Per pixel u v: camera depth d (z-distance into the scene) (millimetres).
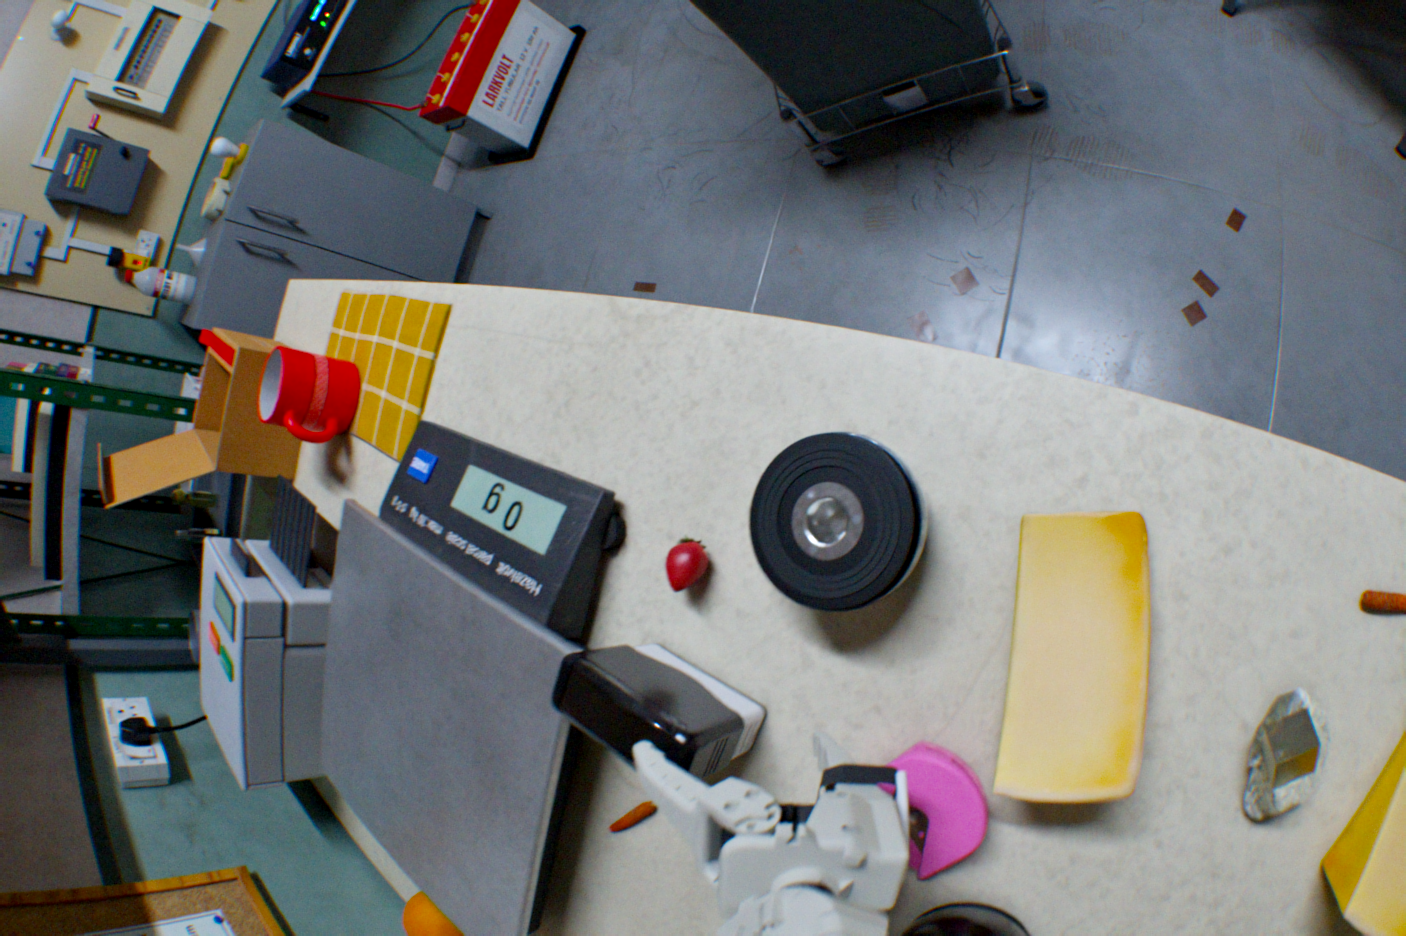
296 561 554
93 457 1324
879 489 266
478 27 1606
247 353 597
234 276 1327
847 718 310
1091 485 257
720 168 1500
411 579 419
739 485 355
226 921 378
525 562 386
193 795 524
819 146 1250
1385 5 525
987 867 260
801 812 213
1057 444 267
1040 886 244
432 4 1793
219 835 491
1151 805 222
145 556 1029
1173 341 936
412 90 1897
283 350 532
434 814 397
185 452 633
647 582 383
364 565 460
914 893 277
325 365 569
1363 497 179
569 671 310
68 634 616
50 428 586
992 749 269
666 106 1622
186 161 1315
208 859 447
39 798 347
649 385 394
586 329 428
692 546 347
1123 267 990
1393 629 162
